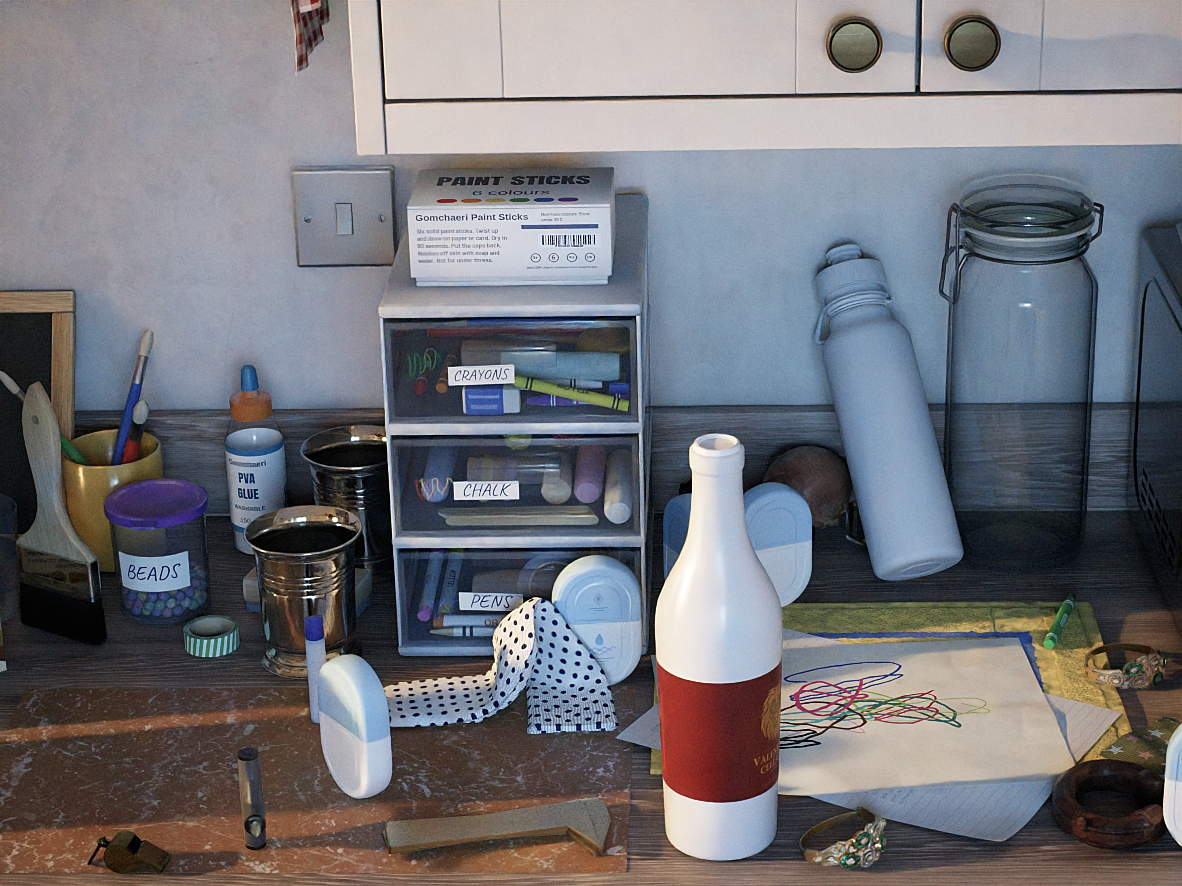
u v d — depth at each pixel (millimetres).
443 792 1836
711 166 2163
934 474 2092
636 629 1958
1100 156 2147
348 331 2231
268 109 2160
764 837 1749
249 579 2091
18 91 2162
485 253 1932
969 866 1733
